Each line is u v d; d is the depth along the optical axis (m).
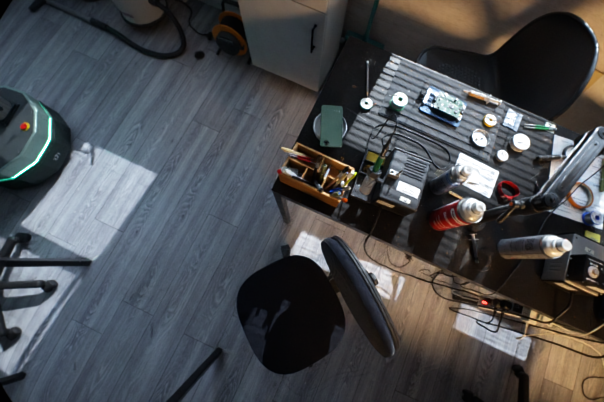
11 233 1.502
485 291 1.573
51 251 1.493
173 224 1.561
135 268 1.498
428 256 0.857
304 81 1.670
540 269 0.867
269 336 1.031
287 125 1.732
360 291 0.679
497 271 0.859
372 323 0.680
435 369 1.468
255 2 1.268
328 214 0.869
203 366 1.181
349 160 0.913
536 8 1.152
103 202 1.567
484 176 0.927
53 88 1.704
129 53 1.786
